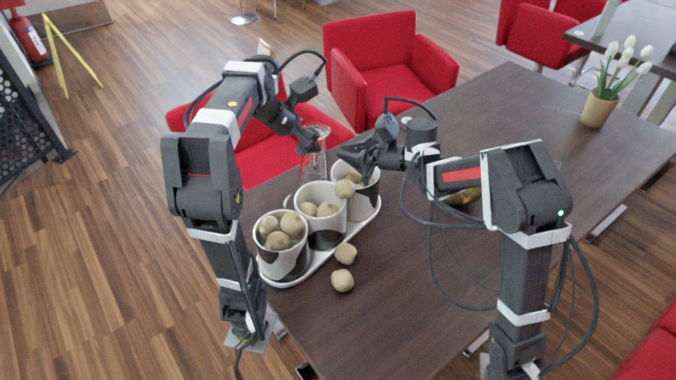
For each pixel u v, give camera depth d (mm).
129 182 2635
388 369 743
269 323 800
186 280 2101
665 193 2490
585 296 2000
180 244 2268
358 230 957
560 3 2304
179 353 1829
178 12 4644
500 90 1414
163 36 4196
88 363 1803
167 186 506
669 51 1571
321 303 840
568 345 1827
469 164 610
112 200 2521
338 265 907
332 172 945
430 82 1802
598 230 2279
